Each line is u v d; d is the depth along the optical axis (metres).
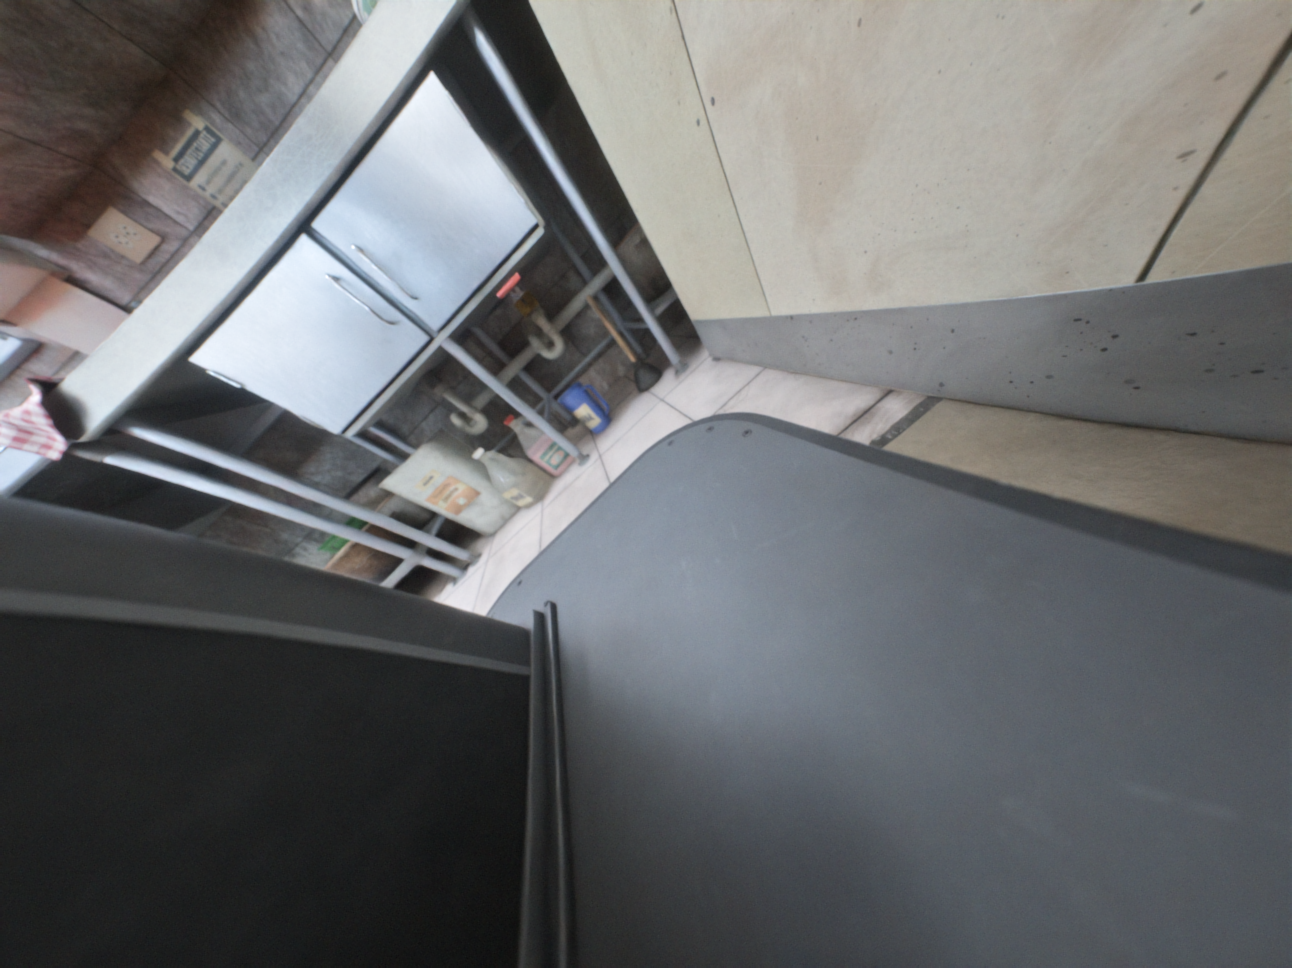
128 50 0.759
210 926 0.078
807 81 0.282
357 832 0.100
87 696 0.088
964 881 0.076
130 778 0.084
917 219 0.284
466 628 0.183
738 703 0.126
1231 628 0.077
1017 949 0.070
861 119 0.269
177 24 0.775
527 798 0.140
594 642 0.199
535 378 1.410
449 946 0.099
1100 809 0.073
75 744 0.083
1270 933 0.062
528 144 1.032
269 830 0.090
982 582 0.104
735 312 0.649
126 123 0.822
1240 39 0.162
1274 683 0.072
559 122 1.032
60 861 0.074
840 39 0.250
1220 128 0.175
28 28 0.685
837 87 0.268
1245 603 0.078
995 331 0.295
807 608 0.132
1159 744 0.073
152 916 0.076
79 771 0.081
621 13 0.393
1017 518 0.109
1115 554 0.092
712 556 0.182
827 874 0.088
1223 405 0.232
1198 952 0.063
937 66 0.222
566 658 0.206
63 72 0.733
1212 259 0.197
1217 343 0.215
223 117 0.850
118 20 0.730
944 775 0.086
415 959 0.093
